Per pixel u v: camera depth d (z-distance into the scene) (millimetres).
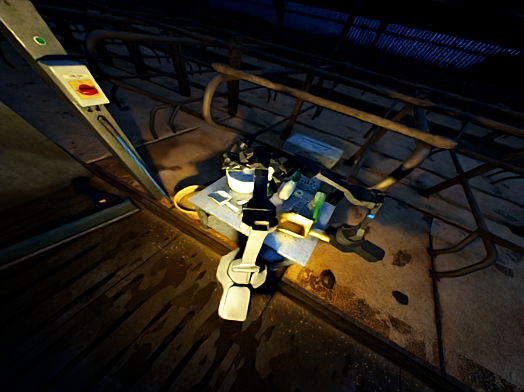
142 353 958
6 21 442
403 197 2155
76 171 1588
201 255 1390
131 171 1071
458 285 1387
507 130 1140
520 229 2013
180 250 1389
